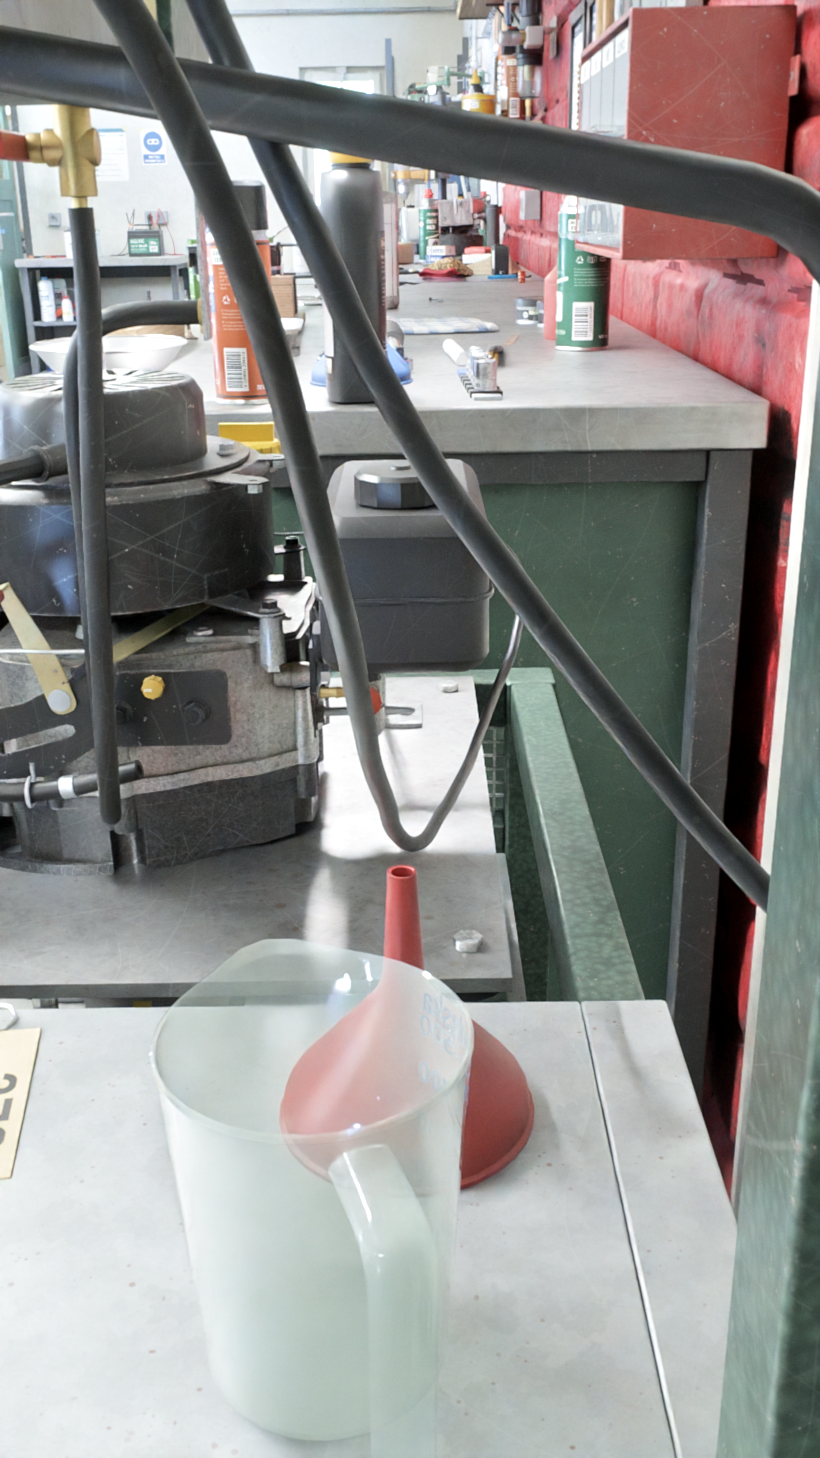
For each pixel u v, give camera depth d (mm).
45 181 8277
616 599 1285
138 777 699
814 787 246
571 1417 407
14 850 774
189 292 8464
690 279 1640
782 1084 271
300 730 757
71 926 691
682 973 1391
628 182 238
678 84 1136
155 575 704
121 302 8542
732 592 1240
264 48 8008
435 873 739
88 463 593
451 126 237
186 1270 466
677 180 236
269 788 760
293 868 747
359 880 733
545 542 1264
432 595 680
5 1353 433
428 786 850
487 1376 422
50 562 693
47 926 691
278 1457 395
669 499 1249
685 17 1118
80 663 703
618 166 236
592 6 2302
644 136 1151
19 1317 447
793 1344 277
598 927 721
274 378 213
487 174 241
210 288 1170
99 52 237
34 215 8349
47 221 8362
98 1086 564
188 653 718
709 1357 427
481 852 762
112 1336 439
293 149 8214
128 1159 520
